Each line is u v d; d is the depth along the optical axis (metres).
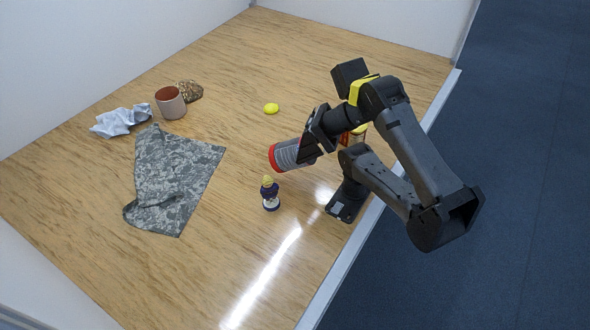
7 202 0.862
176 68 1.246
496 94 2.347
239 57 1.283
